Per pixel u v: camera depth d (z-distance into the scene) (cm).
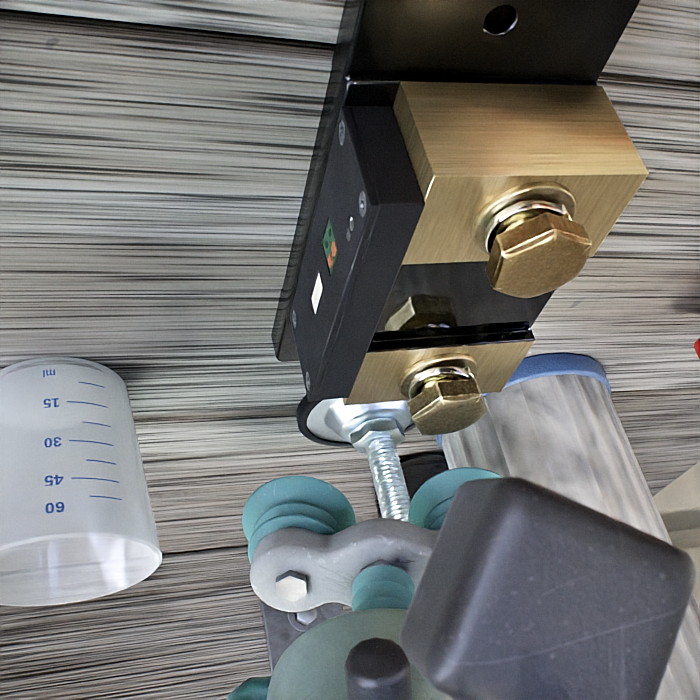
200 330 23.0
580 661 8.6
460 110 15.6
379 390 20.7
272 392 26.7
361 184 15.1
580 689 8.6
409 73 15.9
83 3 14.2
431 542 22.0
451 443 29.4
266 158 18.1
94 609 34.3
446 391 19.4
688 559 9.0
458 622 8.6
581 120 16.2
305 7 15.2
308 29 15.6
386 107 16.1
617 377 31.2
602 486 26.1
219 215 19.3
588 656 8.6
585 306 26.3
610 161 15.7
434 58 15.7
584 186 15.7
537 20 15.5
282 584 22.0
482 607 8.6
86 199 18.0
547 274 15.6
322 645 17.2
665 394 33.6
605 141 16.0
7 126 16.0
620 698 8.6
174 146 17.3
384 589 20.9
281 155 18.1
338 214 16.6
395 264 16.3
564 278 15.8
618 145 16.0
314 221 18.4
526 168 15.1
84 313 21.3
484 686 8.5
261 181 18.7
